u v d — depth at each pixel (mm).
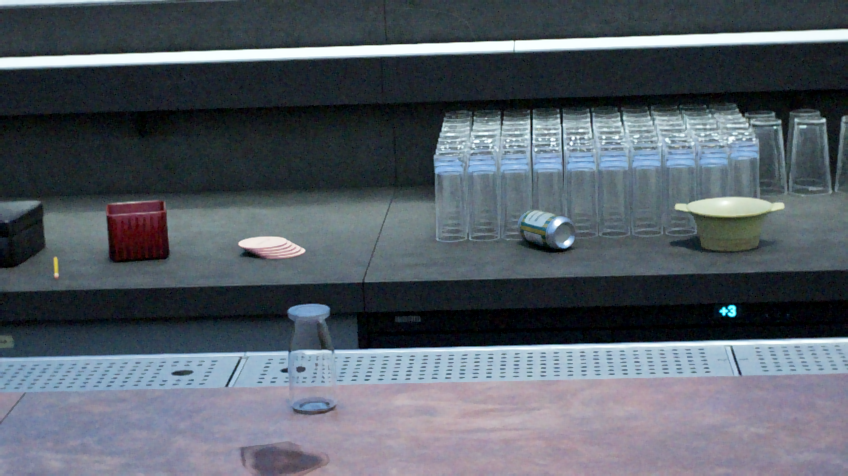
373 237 3988
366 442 2140
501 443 2118
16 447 2172
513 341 3698
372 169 4488
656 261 3693
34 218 3952
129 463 2104
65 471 2087
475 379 2359
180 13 4323
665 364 2388
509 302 3630
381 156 4480
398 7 4294
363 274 3687
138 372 2445
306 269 3744
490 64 4159
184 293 3661
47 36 4351
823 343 2447
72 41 4350
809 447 2065
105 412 2282
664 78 4145
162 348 3739
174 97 4212
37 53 4360
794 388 2264
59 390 2384
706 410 2199
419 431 2169
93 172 4526
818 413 2173
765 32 4262
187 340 3733
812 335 3663
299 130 4478
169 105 4217
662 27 4272
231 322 3720
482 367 2406
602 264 3687
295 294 3649
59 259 3911
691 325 3695
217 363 2470
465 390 2309
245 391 2340
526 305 3629
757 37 4179
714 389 2273
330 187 4502
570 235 3806
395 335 3711
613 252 3777
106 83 4214
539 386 2312
